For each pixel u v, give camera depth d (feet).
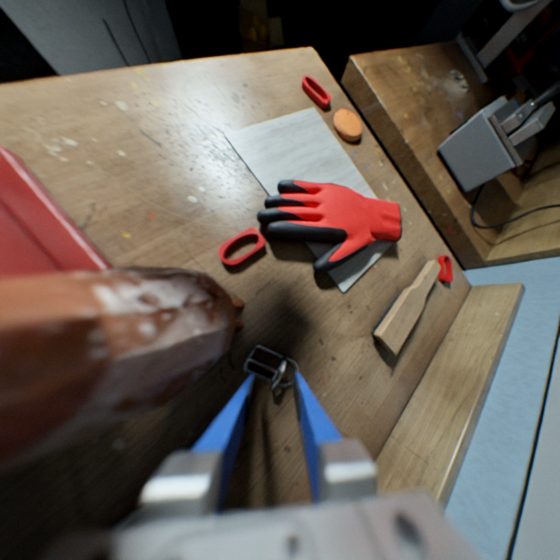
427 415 0.603
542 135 2.007
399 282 0.781
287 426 0.517
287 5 5.139
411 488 0.481
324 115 0.795
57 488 0.342
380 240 0.771
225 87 0.638
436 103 1.206
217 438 0.192
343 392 0.598
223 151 0.591
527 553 0.313
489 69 1.760
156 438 0.410
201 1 2.418
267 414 0.503
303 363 0.566
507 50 2.075
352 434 0.583
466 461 0.485
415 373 0.725
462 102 1.368
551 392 0.461
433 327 0.810
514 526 0.362
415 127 1.053
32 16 1.645
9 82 2.596
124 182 0.476
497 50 1.475
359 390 0.620
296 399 0.349
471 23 5.358
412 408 0.654
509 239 1.083
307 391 0.320
